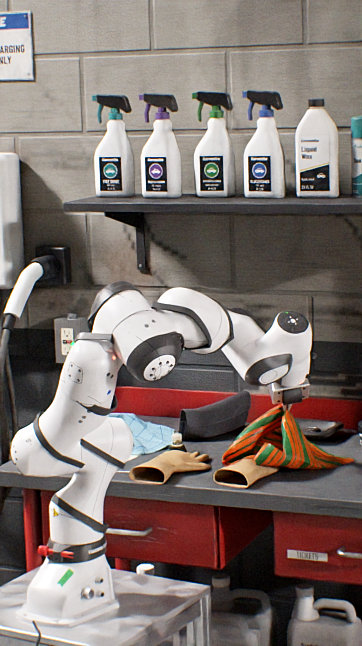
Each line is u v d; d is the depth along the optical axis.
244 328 3.089
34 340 3.946
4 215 3.804
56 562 2.959
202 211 3.409
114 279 3.821
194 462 3.303
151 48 3.670
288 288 3.637
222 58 3.602
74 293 3.874
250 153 3.468
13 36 3.810
